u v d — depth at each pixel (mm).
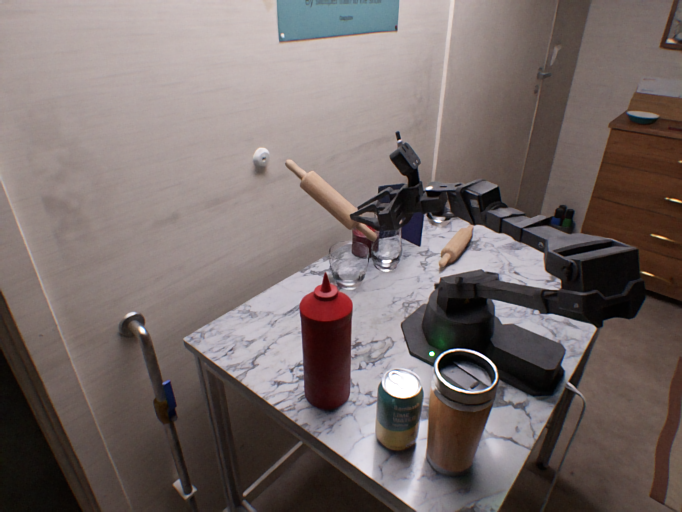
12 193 642
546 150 2565
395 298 1010
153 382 890
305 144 1067
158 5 709
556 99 2401
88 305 787
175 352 974
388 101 1260
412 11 1208
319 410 739
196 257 933
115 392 890
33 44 602
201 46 788
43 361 746
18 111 615
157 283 881
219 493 1265
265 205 1034
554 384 777
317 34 979
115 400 896
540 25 1881
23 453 1520
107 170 736
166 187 828
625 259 532
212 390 938
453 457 611
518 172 2284
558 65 2248
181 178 845
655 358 1938
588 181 2659
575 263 519
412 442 664
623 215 2207
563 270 529
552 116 2444
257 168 979
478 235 1272
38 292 704
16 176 639
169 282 902
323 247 1255
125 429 938
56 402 787
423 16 1253
